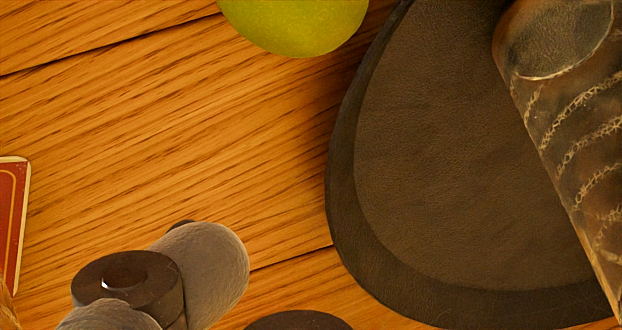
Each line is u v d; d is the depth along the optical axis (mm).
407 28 558
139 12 510
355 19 471
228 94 559
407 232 664
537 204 684
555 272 738
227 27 531
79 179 567
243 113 570
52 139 544
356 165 612
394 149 613
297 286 676
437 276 701
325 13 457
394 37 559
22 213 568
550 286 745
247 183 605
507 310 732
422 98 593
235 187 604
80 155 556
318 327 233
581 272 747
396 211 648
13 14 491
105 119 546
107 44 517
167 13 515
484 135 627
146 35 523
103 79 529
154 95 545
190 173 587
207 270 289
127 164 570
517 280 731
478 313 721
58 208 575
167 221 605
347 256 632
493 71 596
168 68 537
